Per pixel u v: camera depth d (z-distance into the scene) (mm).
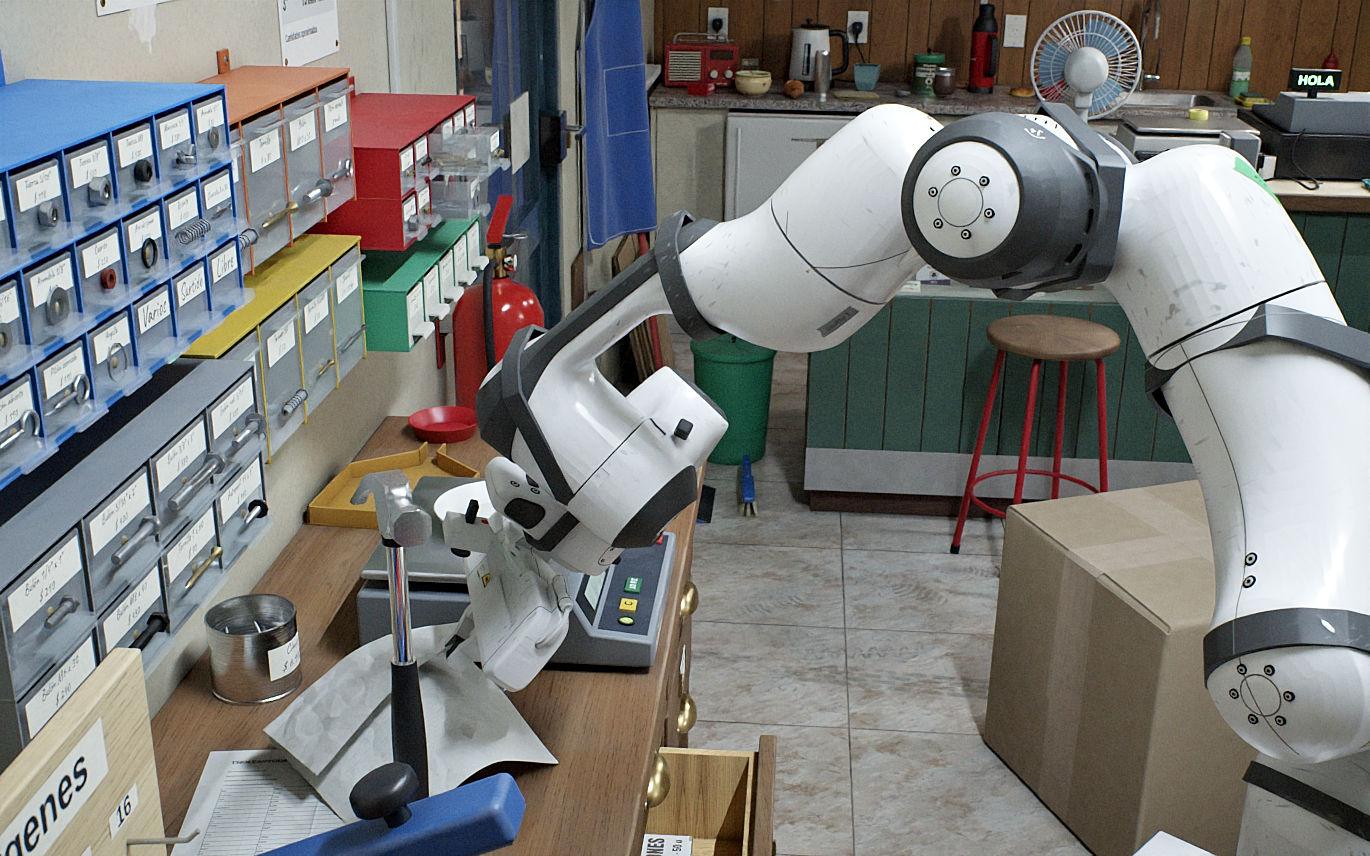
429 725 1285
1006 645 2902
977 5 5594
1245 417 854
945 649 3397
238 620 1463
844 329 1043
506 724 1331
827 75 5374
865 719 3112
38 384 857
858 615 3543
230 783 1294
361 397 2028
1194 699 2483
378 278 1700
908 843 2720
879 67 5481
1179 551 2671
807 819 2783
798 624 3496
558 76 3564
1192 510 2841
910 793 2867
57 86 1090
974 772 2937
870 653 3373
